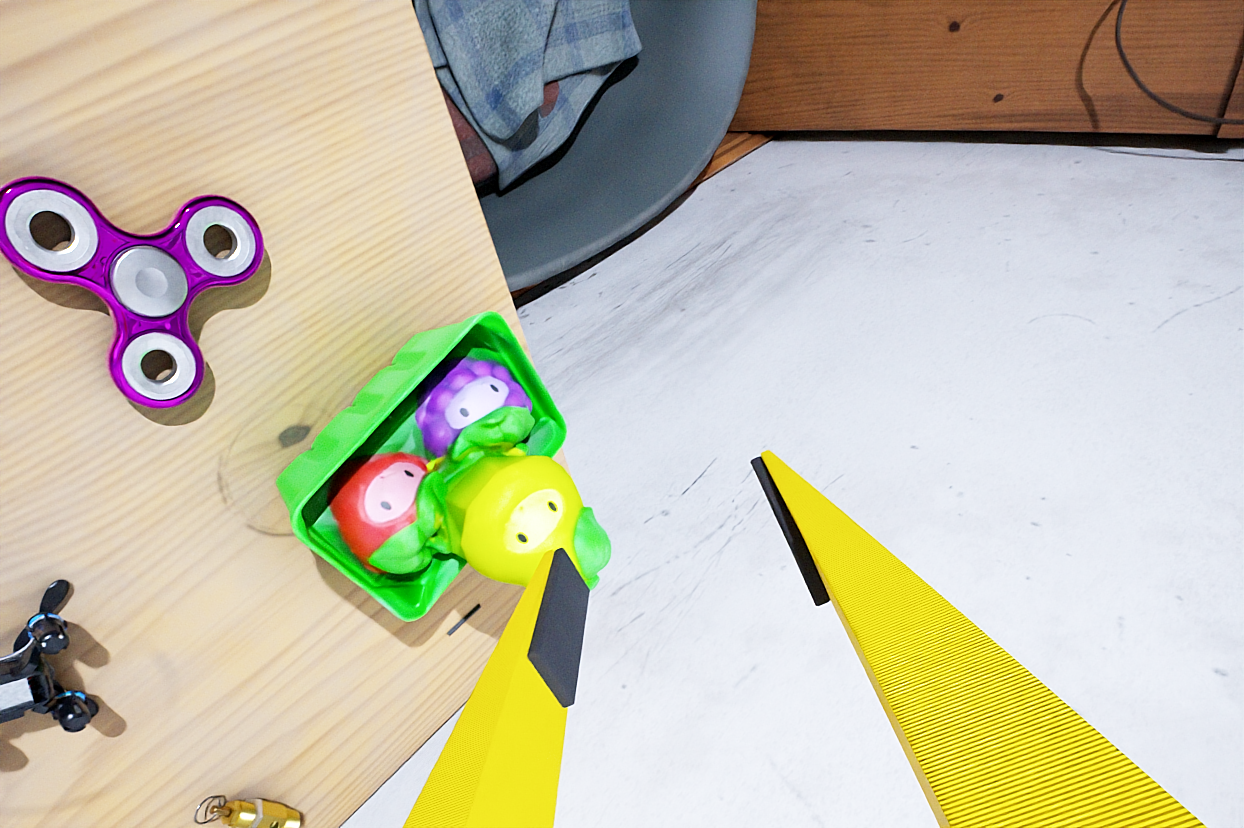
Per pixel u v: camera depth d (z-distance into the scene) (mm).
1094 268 631
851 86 982
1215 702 320
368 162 244
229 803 290
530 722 81
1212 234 634
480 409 258
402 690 353
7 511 198
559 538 246
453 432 259
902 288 677
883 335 621
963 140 962
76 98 176
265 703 293
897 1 870
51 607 214
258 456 253
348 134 234
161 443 226
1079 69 794
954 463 481
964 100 899
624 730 386
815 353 623
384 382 263
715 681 396
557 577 106
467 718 78
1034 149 883
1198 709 319
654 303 769
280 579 278
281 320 241
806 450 526
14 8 160
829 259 759
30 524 204
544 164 1000
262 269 230
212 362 229
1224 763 299
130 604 236
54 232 183
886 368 582
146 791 264
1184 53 721
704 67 945
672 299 767
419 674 358
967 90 889
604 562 256
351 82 228
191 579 250
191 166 203
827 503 81
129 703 247
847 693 371
